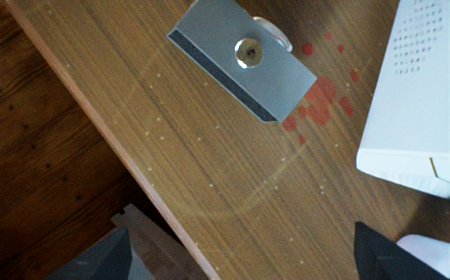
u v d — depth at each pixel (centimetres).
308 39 34.3
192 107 32.8
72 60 31.3
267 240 33.9
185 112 32.7
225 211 33.3
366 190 35.3
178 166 32.6
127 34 31.9
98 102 31.6
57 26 31.1
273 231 34.0
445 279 14.2
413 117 28.5
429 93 27.8
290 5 34.0
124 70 31.9
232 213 33.4
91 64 31.5
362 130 35.2
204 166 33.0
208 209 33.1
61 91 104.7
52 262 104.8
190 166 32.8
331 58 34.6
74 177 105.5
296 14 34.1
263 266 33.9
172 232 109.7
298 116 34.2
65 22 31.1
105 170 106.7
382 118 31.1
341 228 35.0
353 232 35.1
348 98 34.9
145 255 70.8
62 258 105.2
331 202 34.8
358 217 35.2
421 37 29.9
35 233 104.1
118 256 16.8
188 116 32.7
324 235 34.7
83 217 105.9
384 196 35.6
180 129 32.6
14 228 103.3
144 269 93.1
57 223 104.9
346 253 35.1
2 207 102.7
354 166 35.1
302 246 34.4
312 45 34.4
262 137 33.7
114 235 17.1
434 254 32.1
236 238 33.5
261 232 33.8
